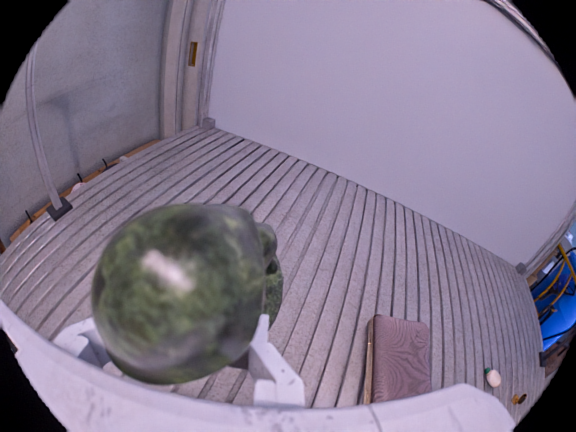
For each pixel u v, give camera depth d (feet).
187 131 2.633
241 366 0.258
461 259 2.091
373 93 2.012
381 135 2.222
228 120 2.743
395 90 1.914
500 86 1.426
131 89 2.994
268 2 1.764
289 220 1.887
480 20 1.145
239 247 0.177
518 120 1.497
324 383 1.021
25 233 1.026
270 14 1.842
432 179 2.255
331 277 1.613
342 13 1.646
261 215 1.850
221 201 1.855
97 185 1.606
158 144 2.277
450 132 1.913
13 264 0.833
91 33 1.723
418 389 0.882
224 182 2.048
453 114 1.805
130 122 3.332
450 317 1.496
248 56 2.190
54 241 1.112
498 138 1.705
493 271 2.091
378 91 1.983
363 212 2.275
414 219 2.410
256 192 2.051
